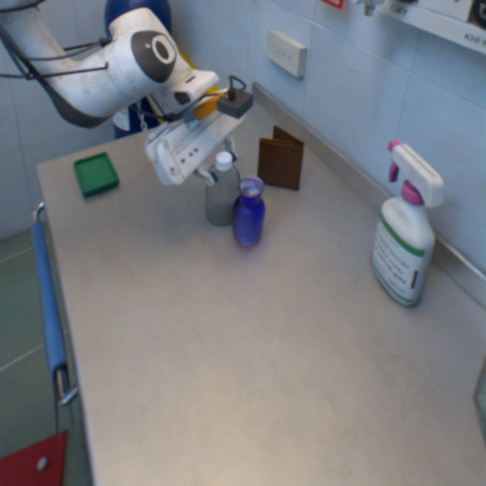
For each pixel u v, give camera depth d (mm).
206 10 1355
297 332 614
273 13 1030
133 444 507
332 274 695
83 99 599
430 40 670
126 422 523
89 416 527
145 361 575
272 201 827
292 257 718
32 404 1306
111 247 723
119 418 526
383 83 768
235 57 1240
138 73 586
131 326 612
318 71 920
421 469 505
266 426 523
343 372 575
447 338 623
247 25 1148
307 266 705
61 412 1289
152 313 628
